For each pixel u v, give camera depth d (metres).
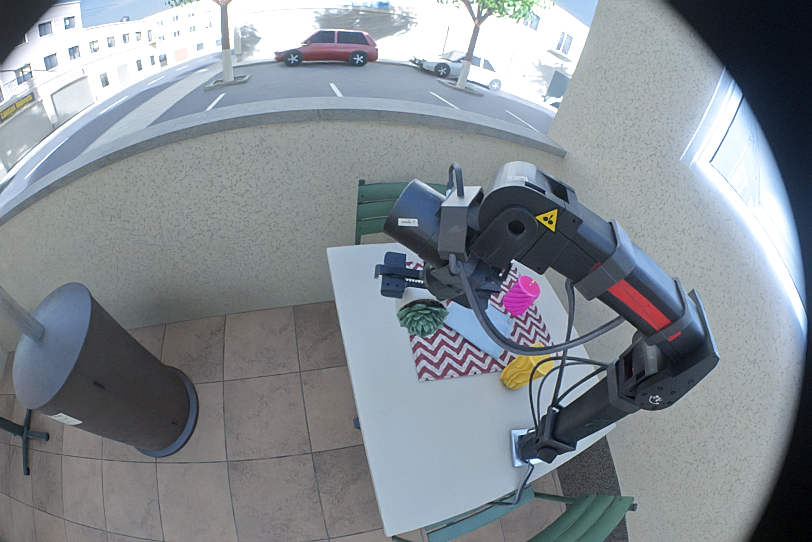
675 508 0.403
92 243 0.772
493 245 0.187
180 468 0.993
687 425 0.456
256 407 1.206
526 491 0.701
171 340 1.322
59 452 0.830
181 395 1.054
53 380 0.404
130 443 0.793
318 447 1.145
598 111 0.614
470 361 0.594
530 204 0.153
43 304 0.499
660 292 0.130
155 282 1.090
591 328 0.950
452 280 0.240
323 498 1.028
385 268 0.333
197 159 0.696
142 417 0.765
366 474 1.102
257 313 1.470
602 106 0.584
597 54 0.456
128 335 0.765
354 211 1.059
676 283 0.141
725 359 0.325
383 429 0.505
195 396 1.159
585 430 0.300
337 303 0.645
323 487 1.054
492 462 0.480
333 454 1.136
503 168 0.182
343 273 0.694
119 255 0.885
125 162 0.588
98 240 0.777
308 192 0.935
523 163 0.174
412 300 0.399
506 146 0.863
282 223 1.030
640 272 0.135
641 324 0.157
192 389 1.171
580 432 0.312
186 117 0.643
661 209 0.516
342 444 1.164
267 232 1.049
